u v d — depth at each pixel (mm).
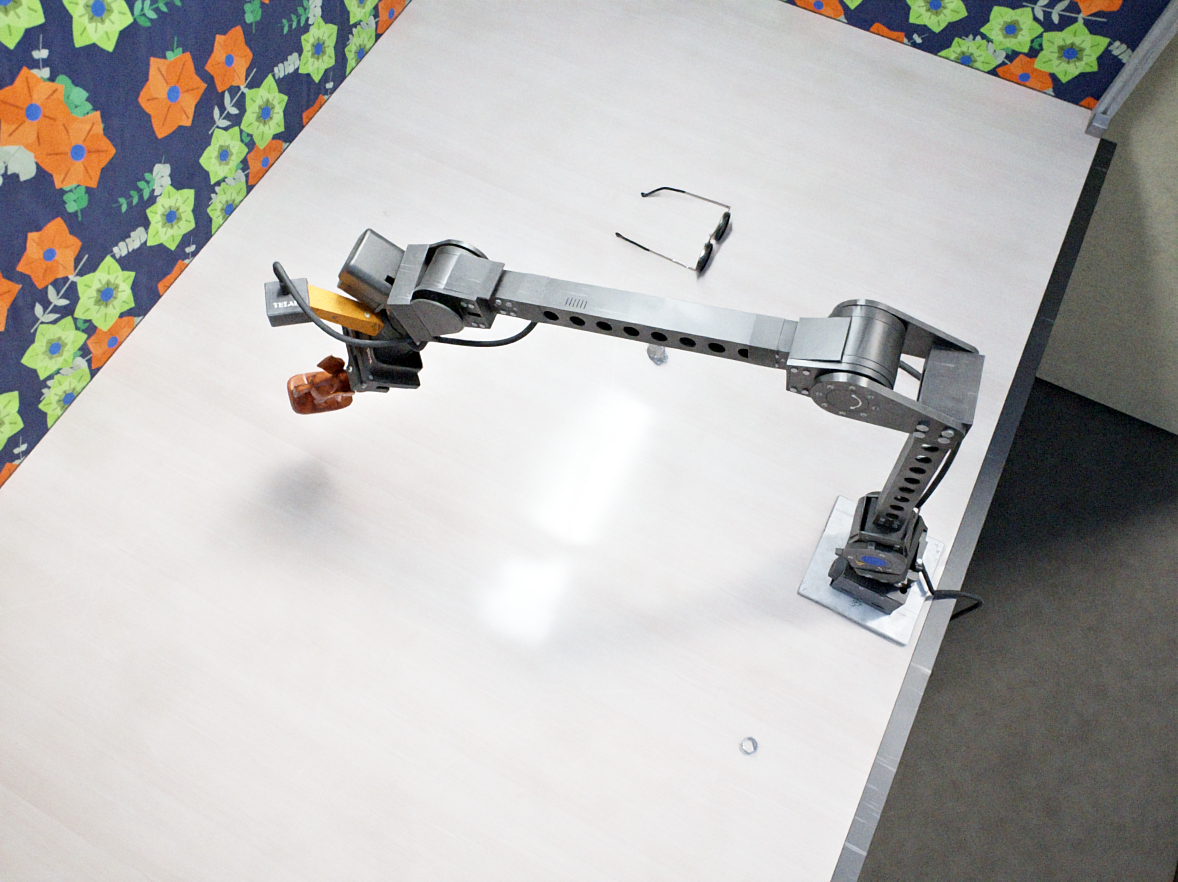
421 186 1456
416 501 1229
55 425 1280
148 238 1291
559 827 1058
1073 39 1423
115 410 1290
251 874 1039
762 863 1041
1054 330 2105
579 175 1463
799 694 1119
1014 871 1828
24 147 1047
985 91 1534
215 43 1246
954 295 1363
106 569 1192
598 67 1562
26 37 991
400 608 1168
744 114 1515
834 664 1134
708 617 1160
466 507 1225
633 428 1273
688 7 1622
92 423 1281
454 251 818
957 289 1367
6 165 1036
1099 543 2115
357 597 1174
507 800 1070
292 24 1372
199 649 1147
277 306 836
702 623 1157
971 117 1510
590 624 1157
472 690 1124
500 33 1598
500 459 1254
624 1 1629
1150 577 2080
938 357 717
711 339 739
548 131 1502
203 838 1055
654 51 1577
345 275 837
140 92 1165
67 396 1280
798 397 1292
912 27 1543
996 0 1429
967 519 1217
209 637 1153
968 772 1907
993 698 1970
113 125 1149
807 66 1560
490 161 1476
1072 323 2056
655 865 1040
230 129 1347
